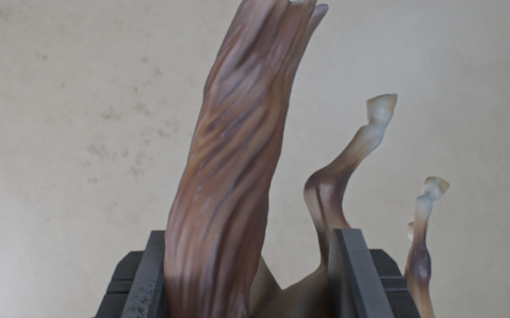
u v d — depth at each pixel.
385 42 0.466
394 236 0.491
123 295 0.097
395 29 0.463
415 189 0.483
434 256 0.492
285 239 0.499
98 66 0.486
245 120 0.095
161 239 0.109
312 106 0.478
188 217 0.090
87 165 0.501
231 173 0.091
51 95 0.493
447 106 0.470
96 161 0.500
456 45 0.462
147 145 0.494
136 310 0.088
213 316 0.091
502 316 0.496
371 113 0.158
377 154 0.481
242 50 0.092
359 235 0.110
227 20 0.472
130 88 0.487
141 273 0.098
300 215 0.494
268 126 0.096
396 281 0.101
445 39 0.462
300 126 0.482
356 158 0.144
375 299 0.090
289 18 0.093
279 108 0.099
